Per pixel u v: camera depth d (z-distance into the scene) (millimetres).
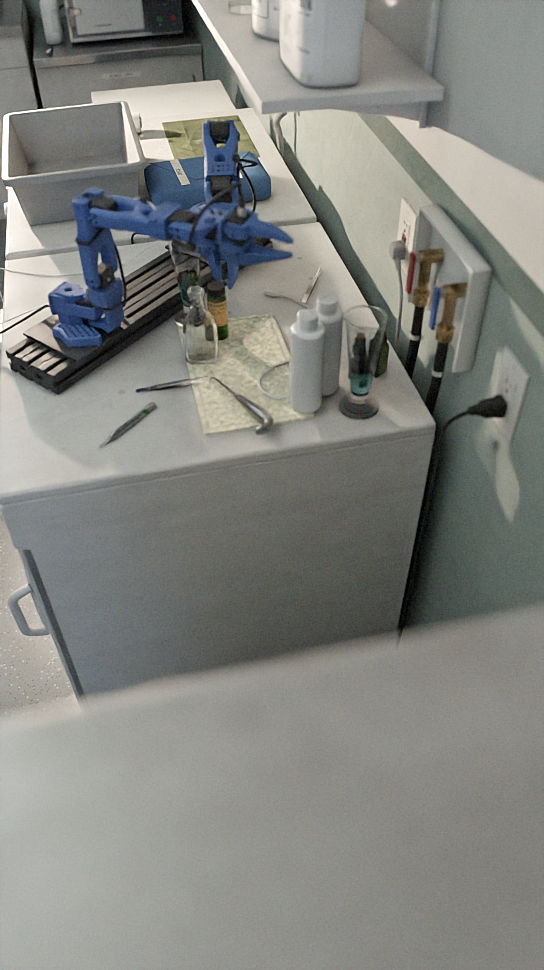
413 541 1403
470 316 1073
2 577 2208
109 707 336
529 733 326
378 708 335
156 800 307
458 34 998
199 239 1041
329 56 998
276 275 1506
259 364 1300
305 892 282
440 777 313
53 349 1267
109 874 287
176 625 1418
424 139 1167
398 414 1215
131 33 3142
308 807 305
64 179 1578
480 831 297
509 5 864
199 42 3136
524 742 323
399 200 1313
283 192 1762
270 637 1519
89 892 282
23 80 3131
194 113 2114
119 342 1326
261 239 1518
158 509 1191
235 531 1269
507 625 364
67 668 1437
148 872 288
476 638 359
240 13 1305
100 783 312
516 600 1129
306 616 1495
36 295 1464
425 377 1339
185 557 1287
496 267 1016
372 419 1207
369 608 1527
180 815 303
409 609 1659
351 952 268
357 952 268
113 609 1342
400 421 1203
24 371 1276
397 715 333
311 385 1166
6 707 1922
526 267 940
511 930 272
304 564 1376
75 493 1129
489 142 973
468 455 1215
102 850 293
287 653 1576
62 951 268
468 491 1239
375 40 1190
